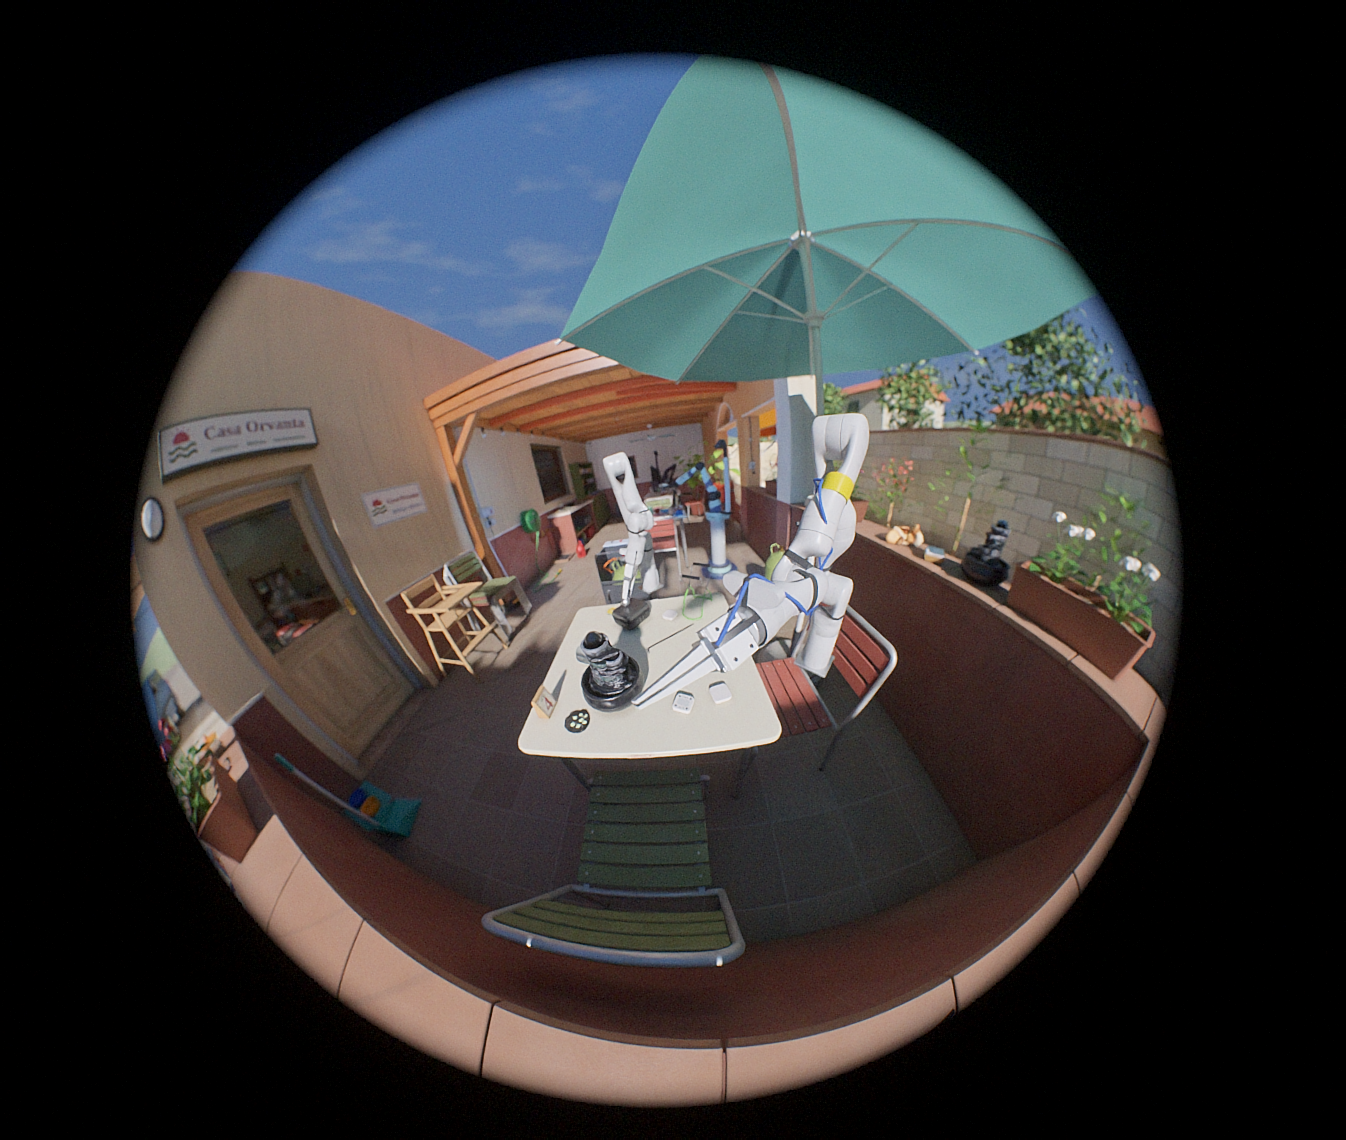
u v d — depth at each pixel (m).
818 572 0.369
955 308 0.414
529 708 1.552
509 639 2.336
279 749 0.486
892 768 0.811
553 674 0.877
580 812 0.935
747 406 2.775
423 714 1.487
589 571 3.728
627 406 3.754
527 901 0.294
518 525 3.439
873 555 1.191
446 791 0.975
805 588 0.352
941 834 0.473
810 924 0.407
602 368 1.711
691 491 6.570
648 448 6.749
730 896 0.566
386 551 1.465
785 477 2.140
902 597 0.992
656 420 5.376
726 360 1.351
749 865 0.657
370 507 1.313
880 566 1.142
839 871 0.537
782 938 0.388
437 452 1.962
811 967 0.178
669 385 2.840
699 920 0.266
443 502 2.080
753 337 1.131
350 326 0.798
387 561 1.471
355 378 0.998
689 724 0.633
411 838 0.696
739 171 0.189
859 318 0.786
